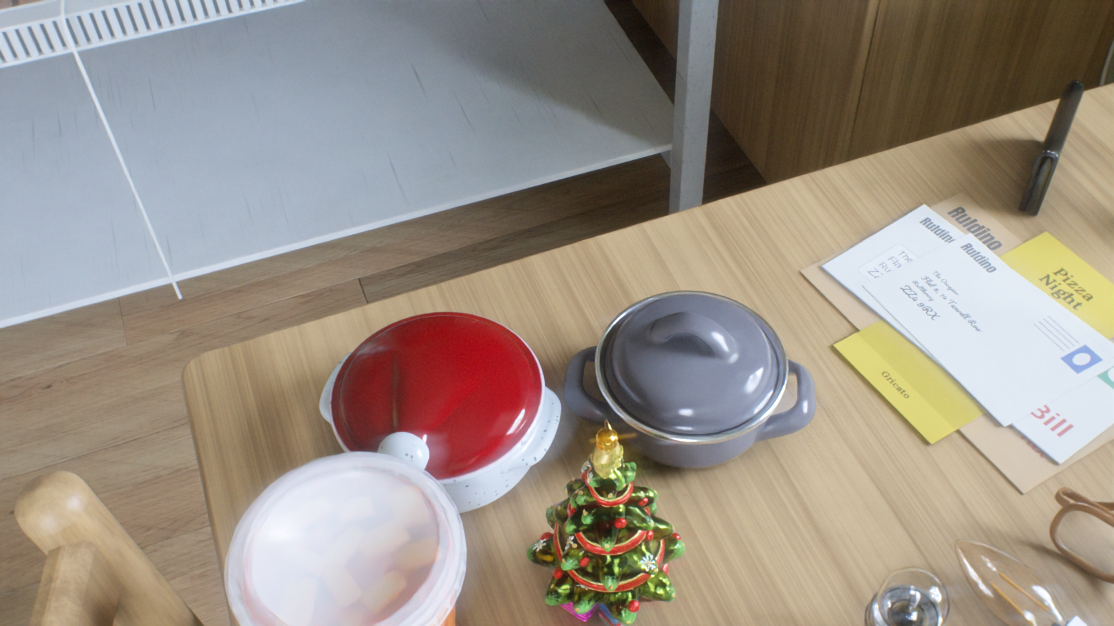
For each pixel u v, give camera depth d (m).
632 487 0.610
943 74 1.539
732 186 2.018
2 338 1.826
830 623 0.672
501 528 0.719
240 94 1.844
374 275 1.897
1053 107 0.973
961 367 0.787
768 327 0.753
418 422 0.690
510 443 0.697
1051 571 0.691
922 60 1.503
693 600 0.684
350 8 1.994
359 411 0.705
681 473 0.742
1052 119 0.875
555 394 0.738
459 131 1.772
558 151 1.736
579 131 1.766
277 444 0.764
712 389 0.699
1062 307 0.822
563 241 1.938
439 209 1.670
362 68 1.882
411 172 1.713
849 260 0.856
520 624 0.676
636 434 0.727
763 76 1.719
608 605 0.641
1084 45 1.606
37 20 1.176
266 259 1.926
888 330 0.813
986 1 1.468
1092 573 0.686
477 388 0.708
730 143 2.093
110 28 1.213
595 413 0.742
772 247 0.873
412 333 0.740
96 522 0.603
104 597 0.613
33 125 1.805
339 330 0.828
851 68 1.478
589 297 0.844
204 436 0.770
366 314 0.838
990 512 0.718
